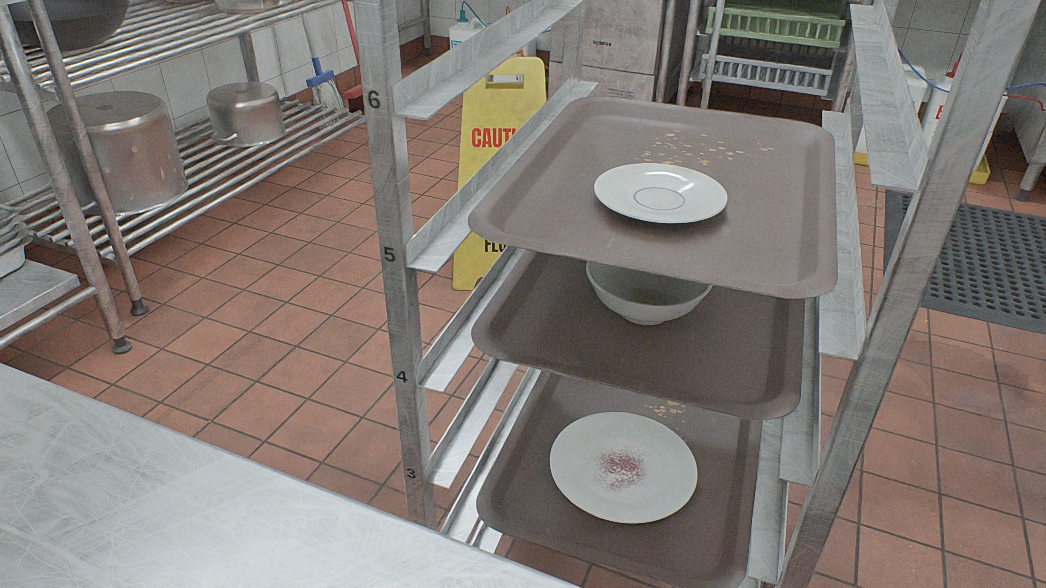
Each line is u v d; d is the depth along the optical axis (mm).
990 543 1381
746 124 988
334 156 2851
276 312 1968
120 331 1783
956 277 2175
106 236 1942
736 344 830
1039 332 1951
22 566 282
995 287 2118
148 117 1977
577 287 924
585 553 910
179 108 2617
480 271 2053
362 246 2271
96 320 1923
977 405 1706
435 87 635
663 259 705
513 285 894
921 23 3073
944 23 3041
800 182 859
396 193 617
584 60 3061
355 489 1463
